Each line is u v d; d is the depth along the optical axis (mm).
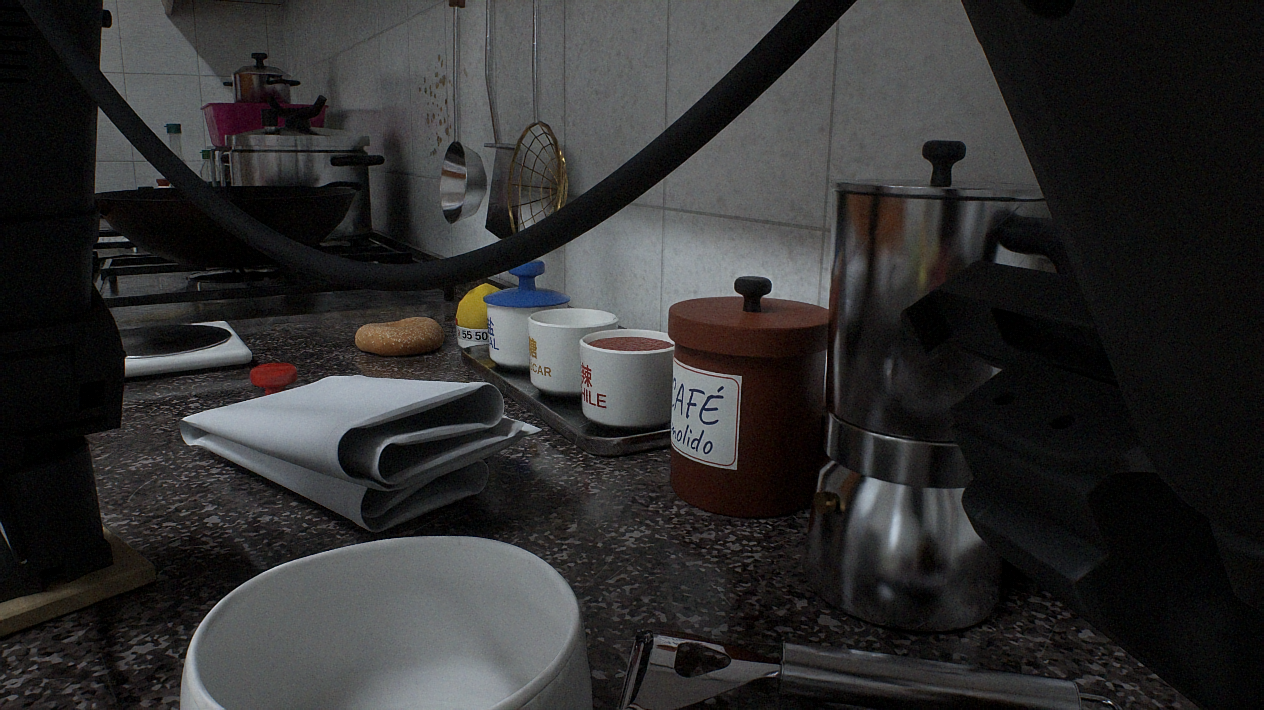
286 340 883
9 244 287
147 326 904
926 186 318
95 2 263
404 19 1340
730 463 466
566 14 831
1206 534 108
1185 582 109
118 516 460
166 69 2375
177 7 2353
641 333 644
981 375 335
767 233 592
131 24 2307
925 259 324
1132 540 106
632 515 475
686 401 477
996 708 291
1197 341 63
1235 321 59
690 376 471
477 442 443
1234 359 60
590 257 841
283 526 454
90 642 343
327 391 537
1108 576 106
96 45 272
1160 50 51
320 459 406
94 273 1267
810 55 534
